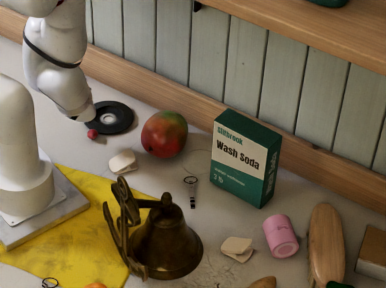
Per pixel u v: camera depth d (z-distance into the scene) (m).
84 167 1.697
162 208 1.453
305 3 1.234
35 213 1.562
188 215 1.608
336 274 1.430
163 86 1.788
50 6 1.366
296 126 1.653
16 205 1.535
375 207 1.628
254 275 1.503
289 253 1.528
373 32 1.184
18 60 1.961
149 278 1.488
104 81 1.898
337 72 1.513
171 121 1.690
